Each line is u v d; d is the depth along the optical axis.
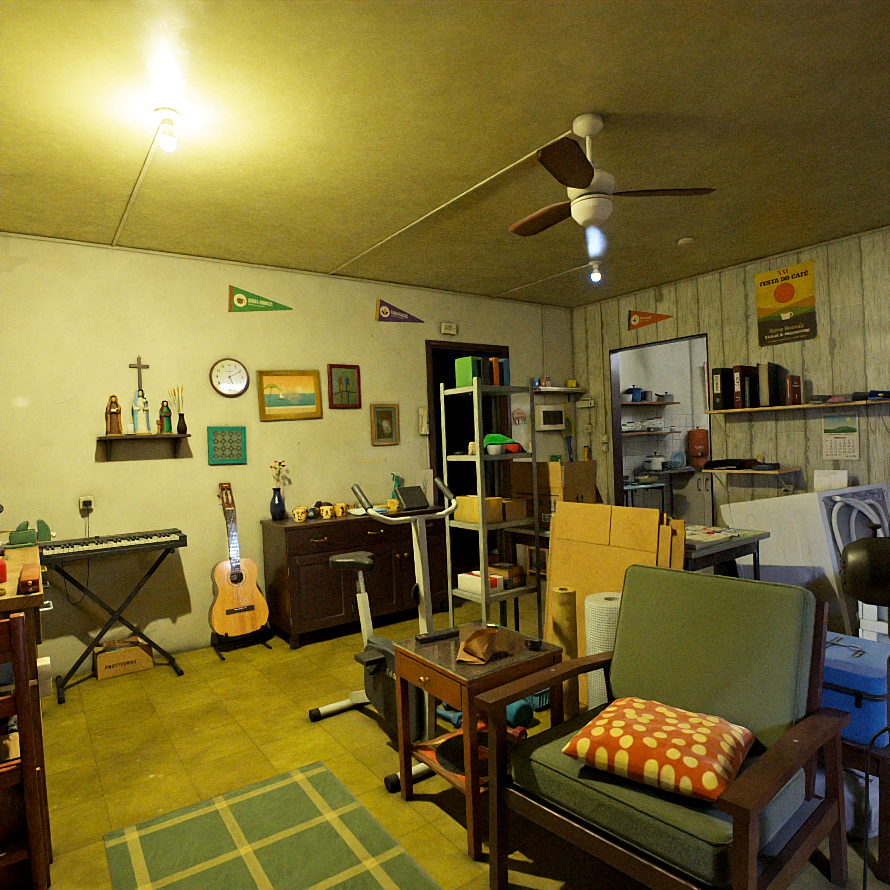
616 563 2.769
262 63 1.929
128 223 3.243
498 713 1.663
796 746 1.338
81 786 2.258
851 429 3.956
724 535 2.796
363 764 2.373
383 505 4.567
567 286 5.075
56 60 1.844
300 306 4.288
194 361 3.856
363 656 2.452
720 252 4.233
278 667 3.466
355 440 4.536
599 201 2.305
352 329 4.531
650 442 6.707
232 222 3.312
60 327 3.415
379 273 4.462
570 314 5.956
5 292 3.259
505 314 5.445
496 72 2.036
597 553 2.865
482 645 1.929
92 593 3.307
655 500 6.750
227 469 3.973
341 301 4.480
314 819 2.020
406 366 4.812
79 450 3.467
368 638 2.686
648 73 2.066
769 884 1.225
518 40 1.869
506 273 4.601
